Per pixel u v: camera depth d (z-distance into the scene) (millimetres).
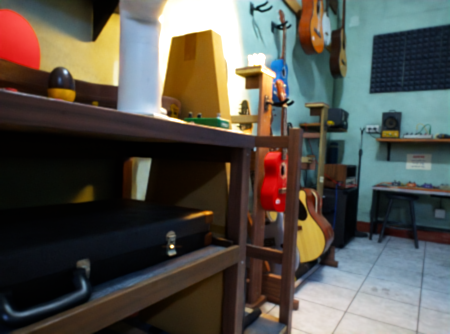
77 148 1027
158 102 722
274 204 1430
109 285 618
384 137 3144
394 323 1490
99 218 754
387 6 3301
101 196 1160
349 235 2918
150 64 695
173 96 1110
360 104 3454
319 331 1388
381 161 3356
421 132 3162
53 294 540
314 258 1895
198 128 712
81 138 1038
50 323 461
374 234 3354
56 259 540
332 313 1559
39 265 517
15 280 488
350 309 1611
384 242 3030
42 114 428
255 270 1560
